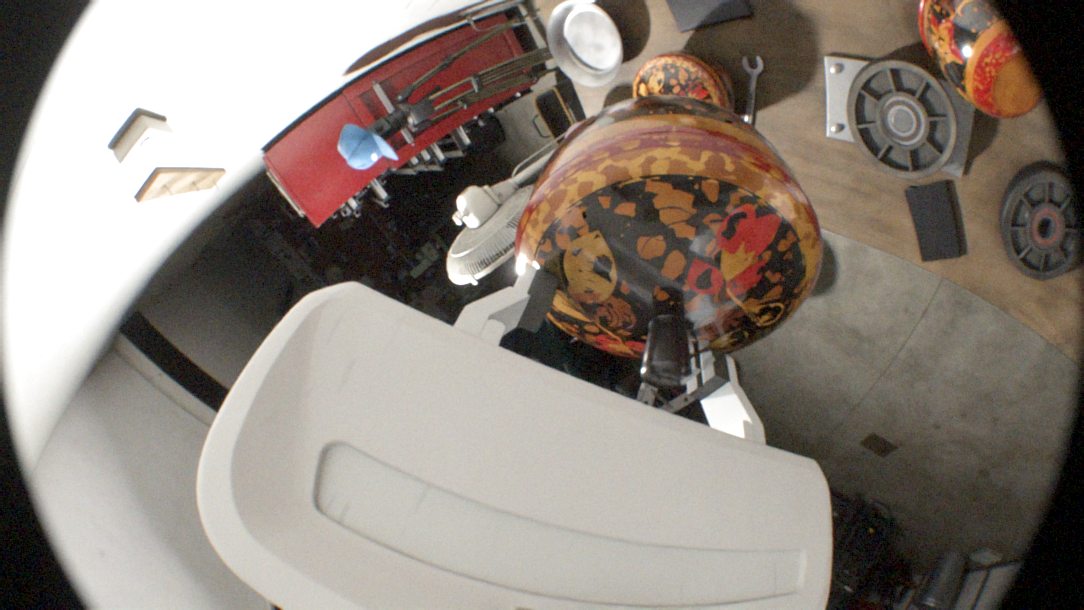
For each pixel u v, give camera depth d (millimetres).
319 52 520
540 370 80
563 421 72
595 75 432
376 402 60
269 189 2121
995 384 399
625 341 135
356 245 4350
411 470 54
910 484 1089
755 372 2115
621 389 3777
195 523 551
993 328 389
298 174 1036
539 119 1969
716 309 101
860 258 926
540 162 1074
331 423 53
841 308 1156
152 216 404
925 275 661
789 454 89
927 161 139
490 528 54
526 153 2414
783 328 1602
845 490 1872
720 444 82
